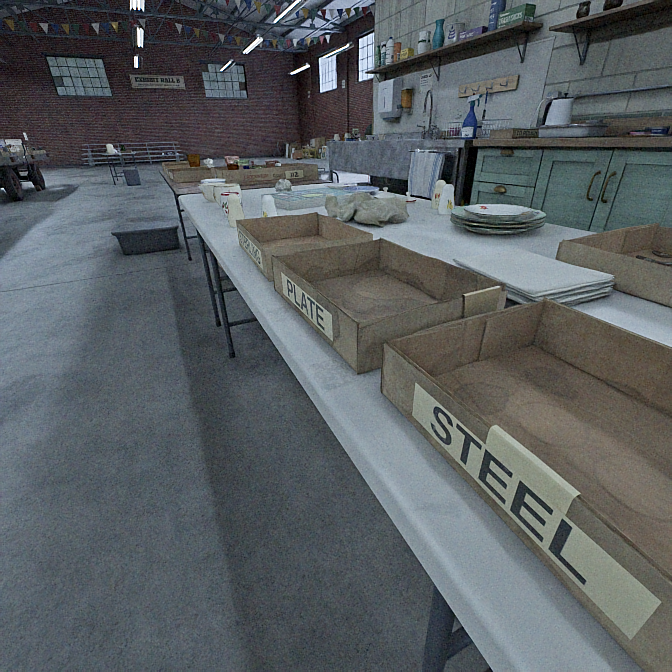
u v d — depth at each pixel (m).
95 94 18.111
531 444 0.249
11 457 1.236
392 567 0.887
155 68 18.557
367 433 0.269
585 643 0.155
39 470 1.183
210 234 0.860
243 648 0.753
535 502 0.175
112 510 1.046
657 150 1.594
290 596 0.837
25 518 1.032
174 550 0.939
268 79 20.904
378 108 4.072
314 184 1.738
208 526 0.995
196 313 2.235
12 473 1.176
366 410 0.291
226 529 0.985
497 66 2.810
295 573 0.881
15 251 3.698
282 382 1.575
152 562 0.913
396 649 0.745
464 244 0.720
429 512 0.211
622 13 1.933
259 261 0.583
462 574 0.182
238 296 2.460
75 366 1.736
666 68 1.947
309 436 1.285
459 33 2.843
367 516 1.008
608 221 1.840
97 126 18.543
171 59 18.677
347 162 3.948
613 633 0.154
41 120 17.556
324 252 0.532
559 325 0.336
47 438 1.312
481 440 0.204
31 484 1.135
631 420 0.267
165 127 19.781
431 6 3.250
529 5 2.383
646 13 1.945
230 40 14.488
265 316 0.458
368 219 0.869
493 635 0.162
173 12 17.944
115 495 1.091
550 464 0.234
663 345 0.269
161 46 18.292
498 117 2.903
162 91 19.068
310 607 0.816
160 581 0.873
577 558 0.160
